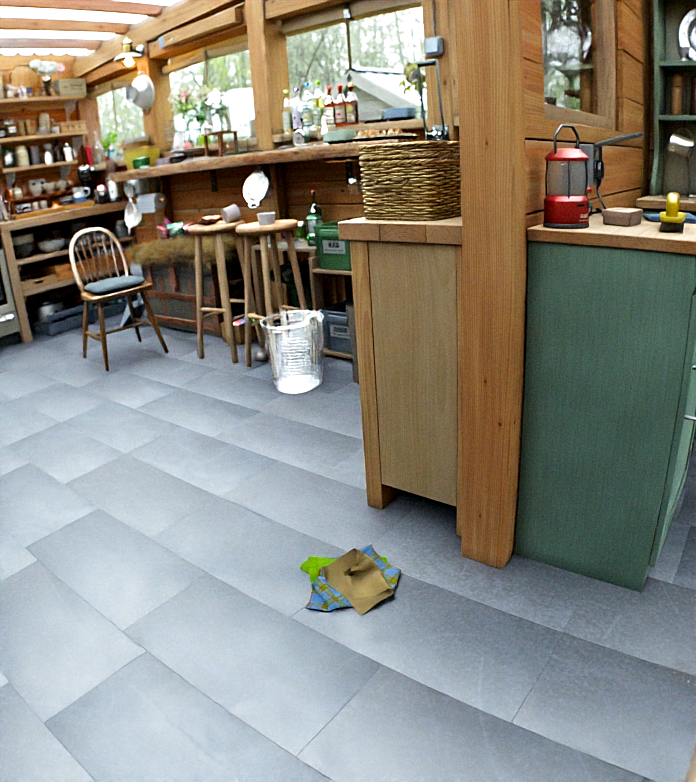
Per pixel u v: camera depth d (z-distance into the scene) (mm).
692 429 1622
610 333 1256
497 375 1373
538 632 1329
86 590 1546
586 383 1329
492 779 977
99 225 5052
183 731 1112
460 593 1486
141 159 3921
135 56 3797
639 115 2132
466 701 1160
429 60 2617
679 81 2062
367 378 1728
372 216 1584
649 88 2247
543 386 1399
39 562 1666
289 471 2149
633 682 1149
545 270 1299
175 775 1010
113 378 3237
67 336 4218
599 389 1314
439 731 1094
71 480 2150
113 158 4619
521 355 1378
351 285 3481
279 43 3358
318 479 2084
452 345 1520
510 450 1430
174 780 999
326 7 3074
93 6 3302
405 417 1694
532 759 1008
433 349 1559
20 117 4267
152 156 4066
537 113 1255
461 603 1450
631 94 1994
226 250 3652
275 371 2837
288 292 3866
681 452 1404
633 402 1274
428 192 1458
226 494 2018
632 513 1360
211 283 3707
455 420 1593
